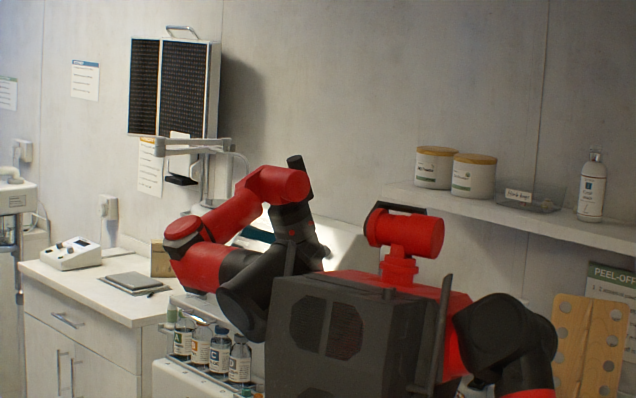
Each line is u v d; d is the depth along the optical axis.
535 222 2.072
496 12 2.321
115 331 2.894
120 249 3.570
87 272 3.233
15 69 4.139
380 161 2.647
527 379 1.321
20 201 3.492
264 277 1.566
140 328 2.816
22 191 3.491
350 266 2.494
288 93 2.882
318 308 1.352
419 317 1.375
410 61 2.535
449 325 1.395
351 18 2.669
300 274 1.598
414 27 2.512
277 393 1.407
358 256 2.509
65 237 3.934
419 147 2.386
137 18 3.412
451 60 2.437
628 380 2.151
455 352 1.396
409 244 1.481
